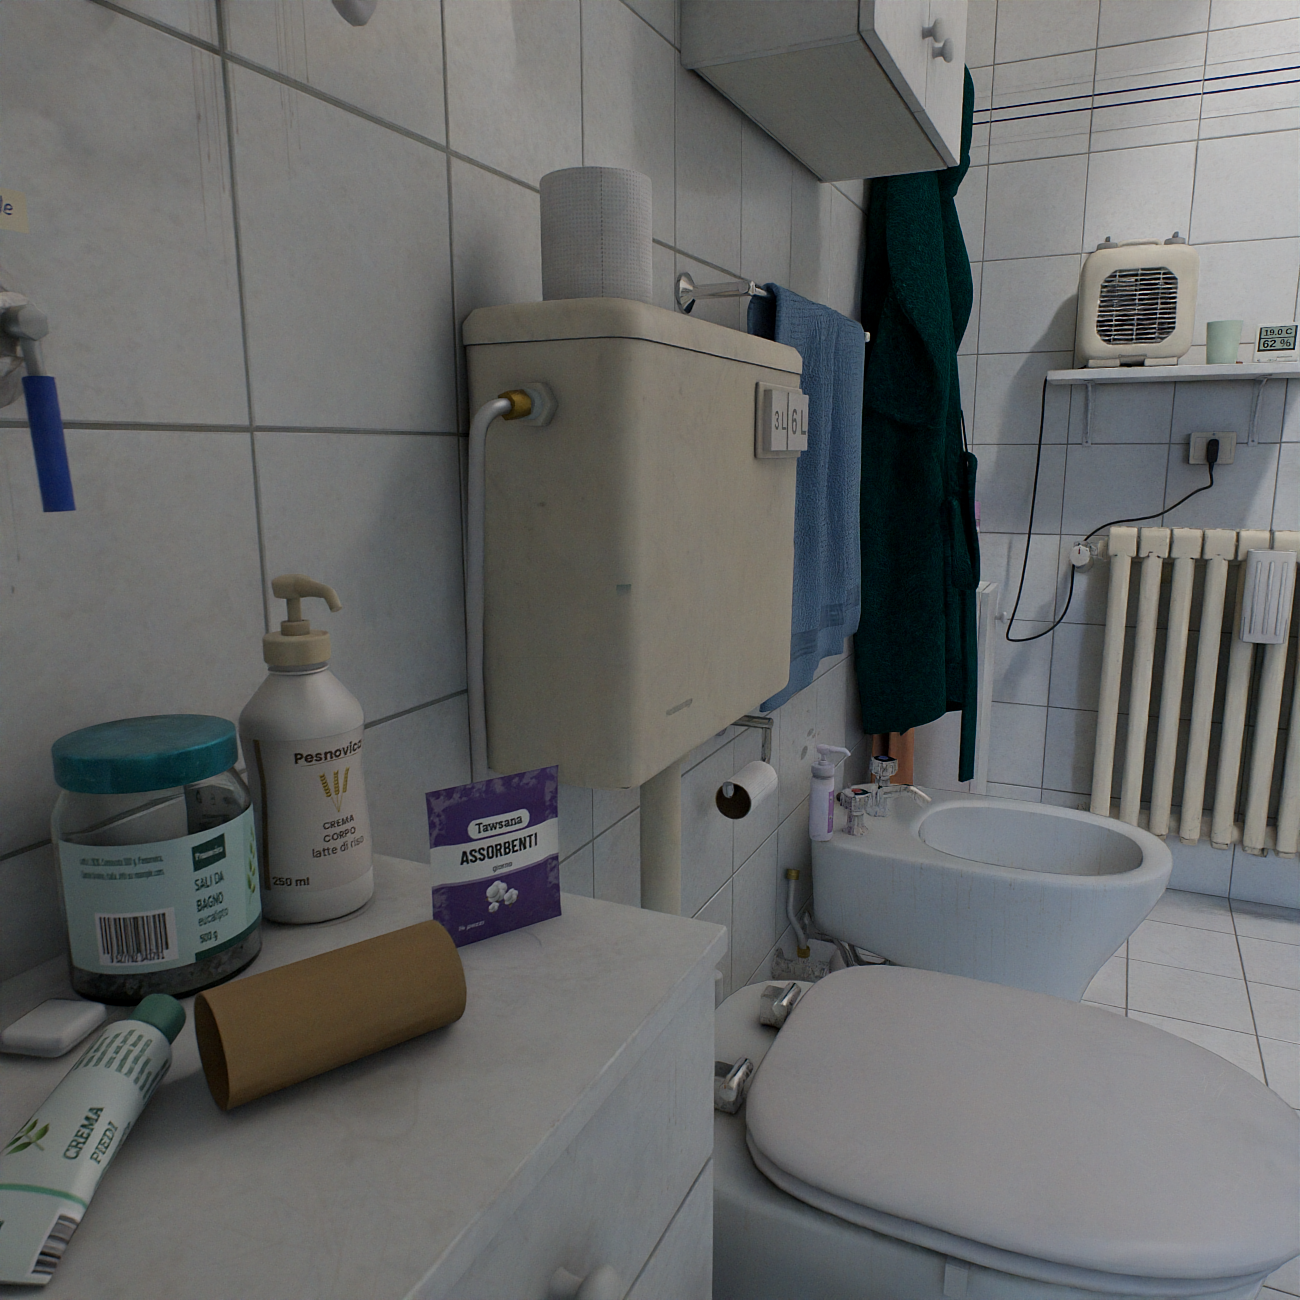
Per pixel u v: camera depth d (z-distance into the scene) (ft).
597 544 2.417
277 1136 1.220
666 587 2.604
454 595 2.587
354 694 2.277
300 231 2.025
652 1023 1.486
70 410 1.619
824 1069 2.960
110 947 1.473
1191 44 6.697
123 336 1.693
